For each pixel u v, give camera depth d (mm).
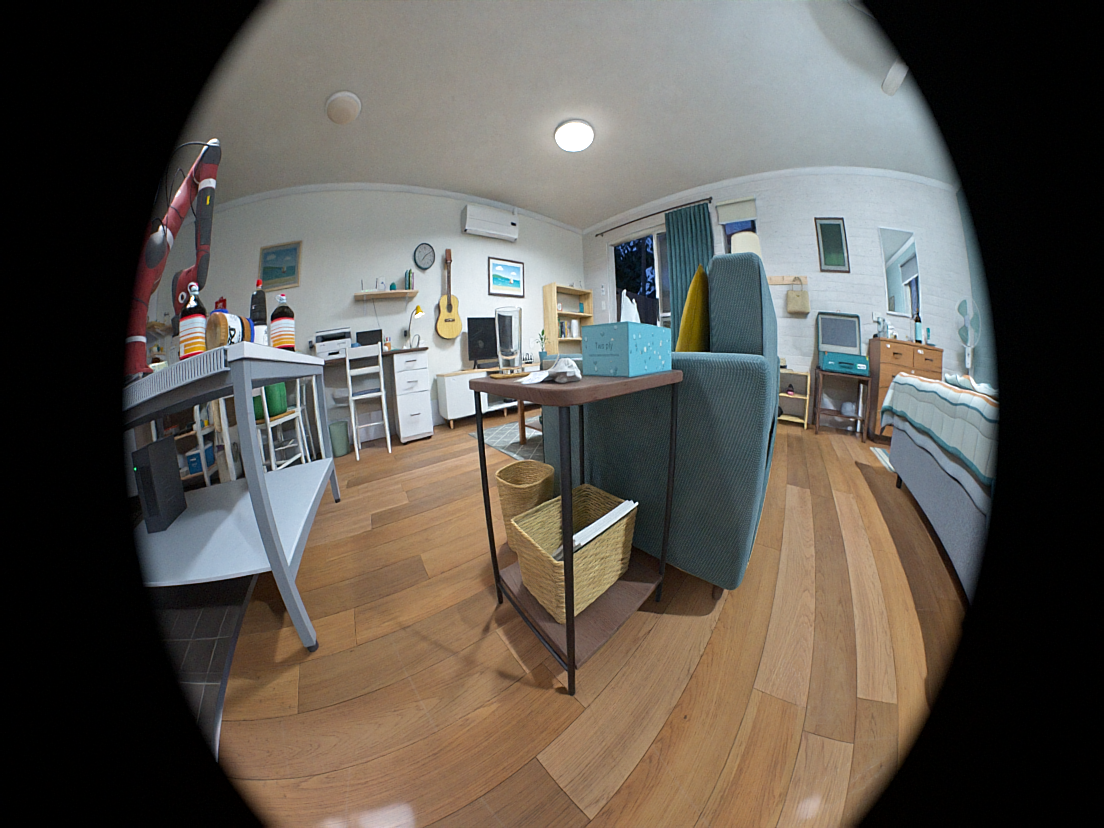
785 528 843
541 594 604
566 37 1039
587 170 2650
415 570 835
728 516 574
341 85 824
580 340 4545
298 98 653
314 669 361
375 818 142
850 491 880
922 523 361
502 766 316
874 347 1296
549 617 586
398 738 314
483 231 3027
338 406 2153
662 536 739
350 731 276
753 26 578
